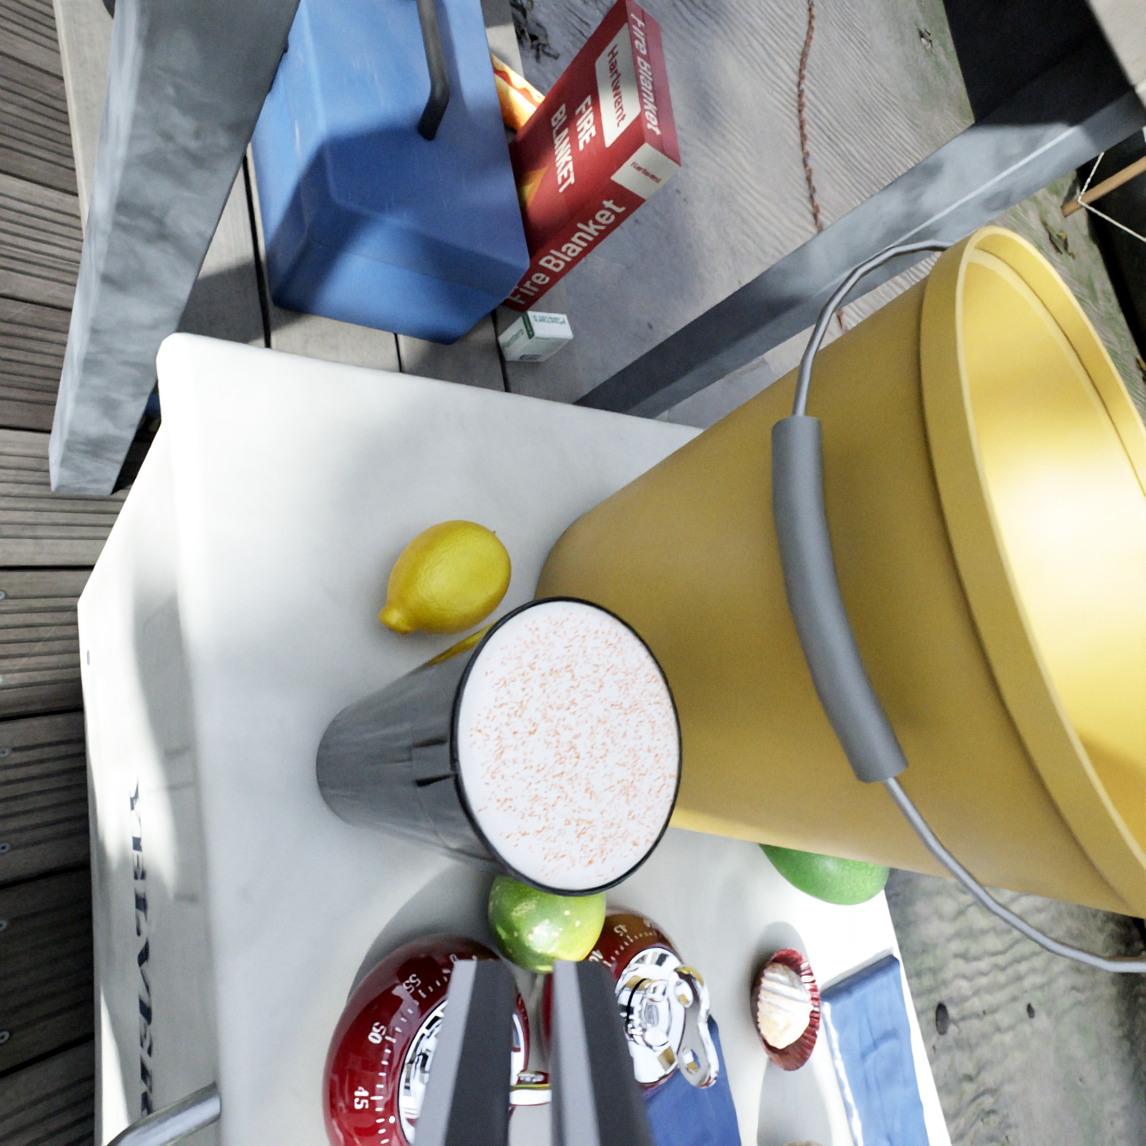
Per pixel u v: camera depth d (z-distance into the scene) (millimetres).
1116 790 326
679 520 296
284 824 286
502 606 383
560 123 724
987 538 182
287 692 299
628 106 641
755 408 295
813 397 255
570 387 865
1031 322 330
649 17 679
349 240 564
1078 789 183
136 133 337
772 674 249
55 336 753
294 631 308
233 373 319
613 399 785
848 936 506
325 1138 269
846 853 289
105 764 573
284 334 637
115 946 541
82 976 640
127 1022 496
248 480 311
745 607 255
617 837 205
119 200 372
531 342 773
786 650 242
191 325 584
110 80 351
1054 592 389
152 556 401
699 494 291
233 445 311
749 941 440
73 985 635
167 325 479
